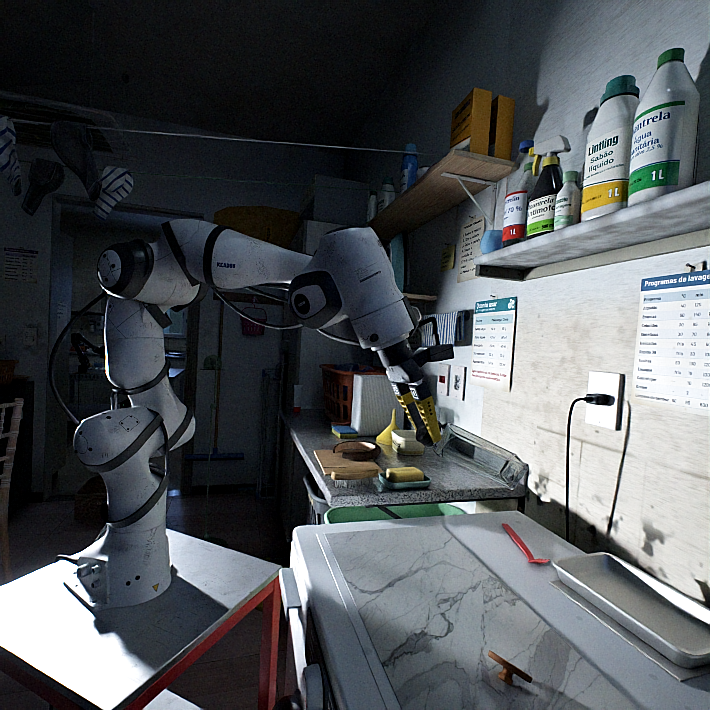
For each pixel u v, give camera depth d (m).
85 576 0.852
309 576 0.678
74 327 6.054
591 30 0.970
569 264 0.983
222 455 3.087
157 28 2.033
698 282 0.714
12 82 2.564
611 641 0.563
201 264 0.709
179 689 1.417
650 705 0.463
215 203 3.060
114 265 0.722
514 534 0.863
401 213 1.672
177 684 1.437
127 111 2.826
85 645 0.701
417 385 0.583
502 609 0.616
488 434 1.285
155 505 0.841
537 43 1.151
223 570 0.949
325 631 0.552
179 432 0.884
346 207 2.341
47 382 2.815
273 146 3.157
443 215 1.641
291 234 3.153
